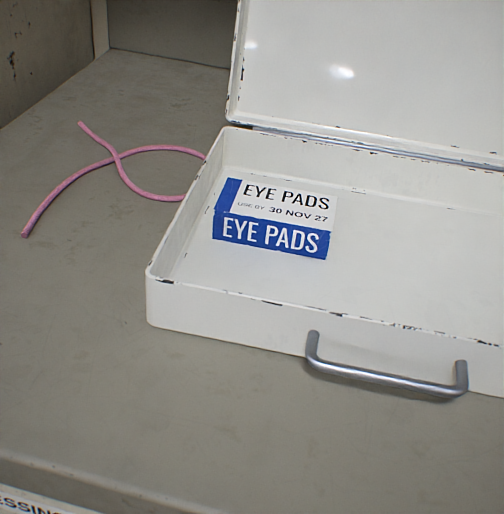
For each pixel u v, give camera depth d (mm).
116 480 345
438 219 586
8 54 701
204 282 482
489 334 463
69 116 697
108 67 822
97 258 500
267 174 623
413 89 590
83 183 588
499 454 382
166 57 866
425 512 346
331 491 351
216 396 398
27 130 662
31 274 477
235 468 358
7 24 686
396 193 610
